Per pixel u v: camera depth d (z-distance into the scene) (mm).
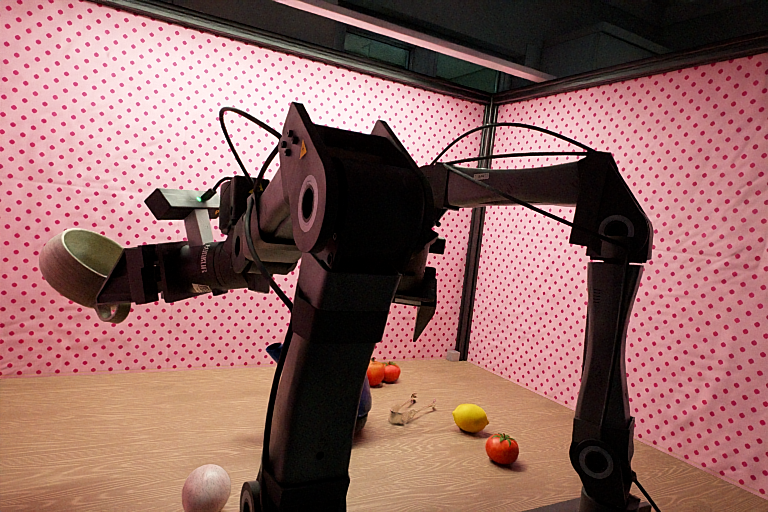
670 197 1066
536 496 812
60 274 652
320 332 357
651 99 1115
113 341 1139
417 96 1433
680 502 844
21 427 852
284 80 1251
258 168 1246
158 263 627
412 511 732
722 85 990
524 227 1417
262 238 481
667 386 1048
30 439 816
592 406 612
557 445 1021
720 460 955
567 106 1312
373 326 374
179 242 656
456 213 1544
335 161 339
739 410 932
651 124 1111
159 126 1132
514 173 655
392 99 1397
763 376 902
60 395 998
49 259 658
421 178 355
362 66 1312
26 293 1051
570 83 1270
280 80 1246
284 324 1325
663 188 1080
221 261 627
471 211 1570
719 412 961
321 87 1297
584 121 1264
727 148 975
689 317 1018
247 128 1223
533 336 1367
